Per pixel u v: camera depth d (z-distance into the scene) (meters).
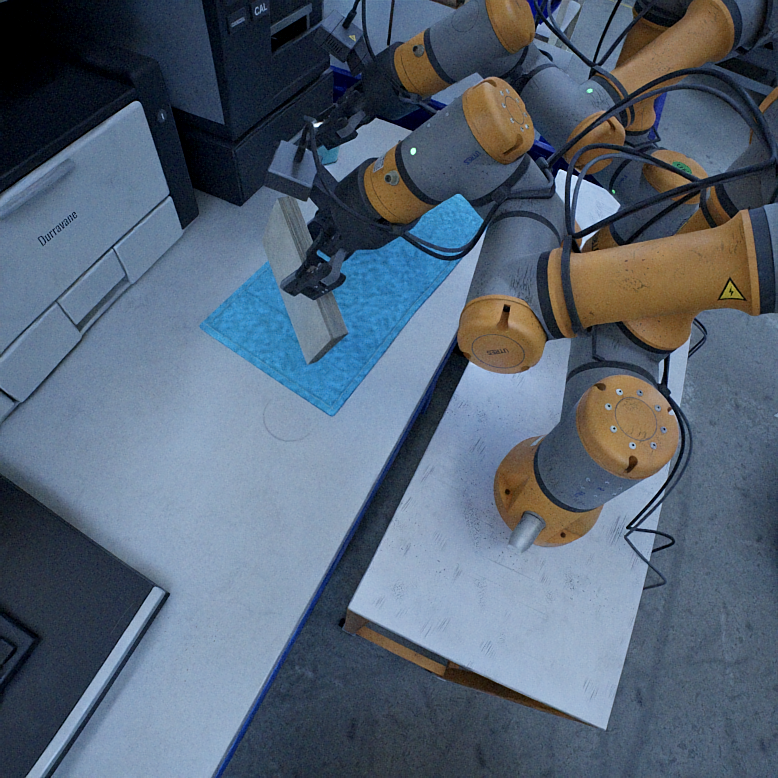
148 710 0.428
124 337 0.621
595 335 0.437
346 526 0.540
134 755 0.409
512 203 0.367
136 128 0.518
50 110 0.462
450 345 0.692
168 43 0.554
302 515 0.540
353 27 0.482
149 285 0.665
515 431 0.596
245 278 0.687
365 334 0.658
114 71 0.490
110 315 0.635
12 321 0.482
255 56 0.586
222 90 0.581
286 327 0.650
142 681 0.439
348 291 0.689
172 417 0.576
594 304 0.300
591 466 0.390
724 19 0.394
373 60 0.455
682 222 0.601
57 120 0.455
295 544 0.524
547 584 0.512
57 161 0.448
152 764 0.407
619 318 0.303
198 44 0.537
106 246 0.563
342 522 0.541
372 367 0.638
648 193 0.584
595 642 0.487
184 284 0.672
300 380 0.615
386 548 0.514
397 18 0.842
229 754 0.444
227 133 0.640
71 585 0.442
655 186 0.570
